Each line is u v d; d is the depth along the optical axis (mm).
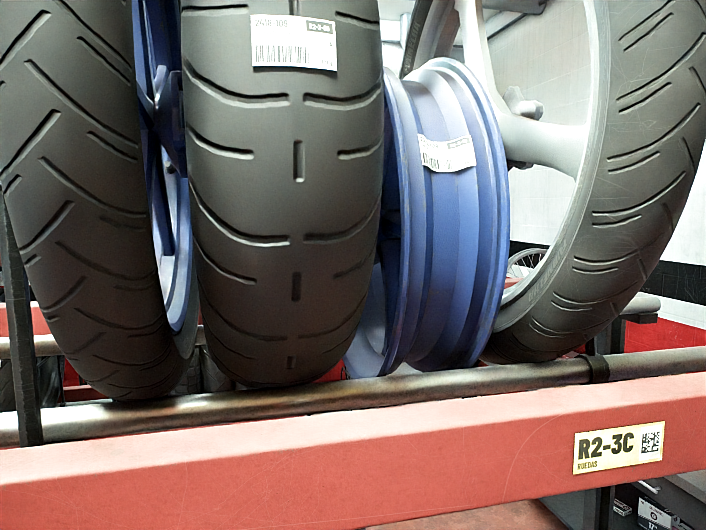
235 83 307
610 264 407
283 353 404
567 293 443
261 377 444
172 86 506
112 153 281
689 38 347
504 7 3276
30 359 376
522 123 550
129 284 320
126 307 328
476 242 455
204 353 1890
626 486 2674
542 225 3442
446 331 507
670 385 420
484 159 459
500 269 454
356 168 338
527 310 501
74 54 258
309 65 310
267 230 330
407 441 340
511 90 644
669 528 2193
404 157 424
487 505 364
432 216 453
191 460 306
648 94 357
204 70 314
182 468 305
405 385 497
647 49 354
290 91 309
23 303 369
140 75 522
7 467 295
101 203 284
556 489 377
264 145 312
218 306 376
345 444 329
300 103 311
